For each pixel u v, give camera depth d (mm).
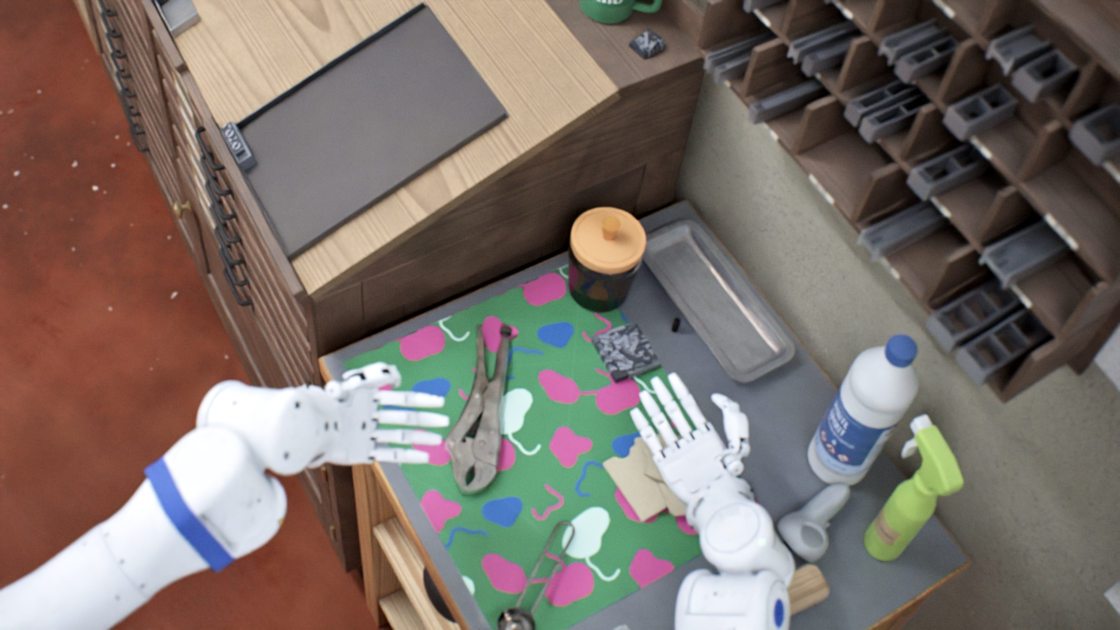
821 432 1440
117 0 2285
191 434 1069
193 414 2495
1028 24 1063
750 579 1181
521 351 1577
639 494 1444
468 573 1381
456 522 1421
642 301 1636
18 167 2895
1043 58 1026
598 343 1577
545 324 1605
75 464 2405
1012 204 1089
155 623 2204
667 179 1742
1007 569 1373
